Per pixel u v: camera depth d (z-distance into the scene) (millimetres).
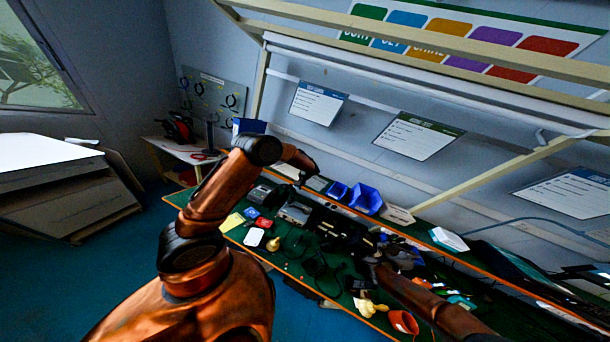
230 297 306
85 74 804
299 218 874
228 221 784
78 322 660
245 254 415
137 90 1011
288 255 718
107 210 934
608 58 422
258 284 345
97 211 882
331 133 888
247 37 778
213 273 292
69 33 697
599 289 772
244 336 253
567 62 252
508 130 582
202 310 274
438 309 227
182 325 192
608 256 666
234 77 942
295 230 879
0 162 542
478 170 695
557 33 430
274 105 938
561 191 550
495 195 724
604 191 506
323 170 1073
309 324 910
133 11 798
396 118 632
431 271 935
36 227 673
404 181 856
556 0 406
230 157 257
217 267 297
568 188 538
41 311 655
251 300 313
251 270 367
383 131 681
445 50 303
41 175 598
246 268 367
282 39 486
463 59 527
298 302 996
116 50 835
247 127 826
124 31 816
